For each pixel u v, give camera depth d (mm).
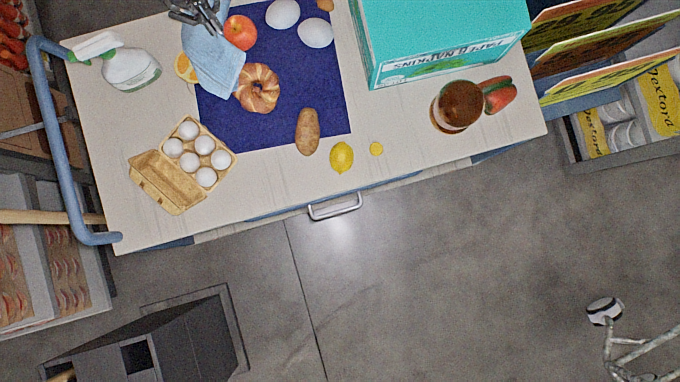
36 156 1873
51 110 1252
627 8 1519
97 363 1389
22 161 1771
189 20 1285
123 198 1410
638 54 1706
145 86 1408
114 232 1372
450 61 1302
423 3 1179
